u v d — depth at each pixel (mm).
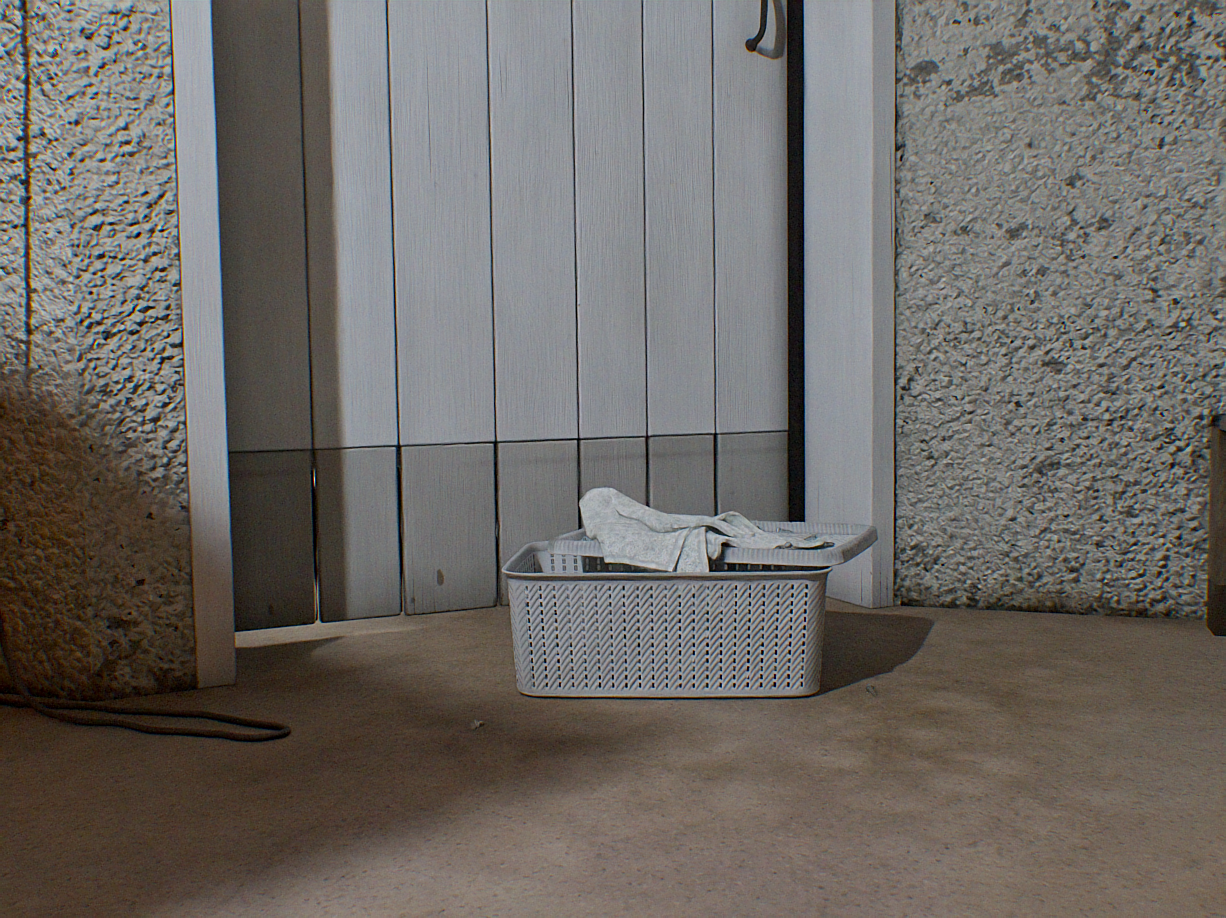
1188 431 1674
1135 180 1675
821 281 1881
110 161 1312
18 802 1019
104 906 813
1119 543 1718
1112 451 1711
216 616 1389
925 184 1768
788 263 1942
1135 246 1683
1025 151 1720
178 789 1046
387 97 1651
